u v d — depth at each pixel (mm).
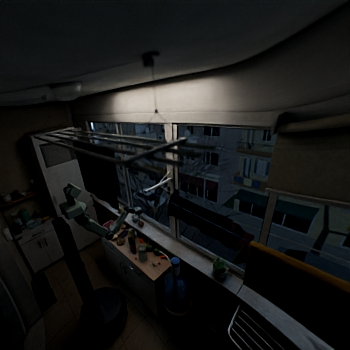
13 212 2891
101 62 603
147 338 2052
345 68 880
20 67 567
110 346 2046
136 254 2179
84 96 2604
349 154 876
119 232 2579
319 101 917
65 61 528
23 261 2715
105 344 2066
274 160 1024
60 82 919
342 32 878
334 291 835
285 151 974
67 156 2805
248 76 1040
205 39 504
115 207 1027
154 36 414
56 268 3122
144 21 339
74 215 1550
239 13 433
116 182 990
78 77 850
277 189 1064
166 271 1968
